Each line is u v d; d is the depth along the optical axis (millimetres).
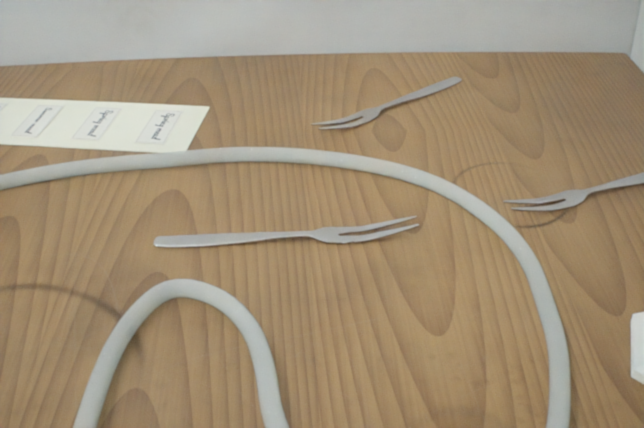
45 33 645
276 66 638
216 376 356
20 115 571
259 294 404
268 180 494
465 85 608
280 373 358
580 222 455
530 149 526
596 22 660
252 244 439
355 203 472
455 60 648
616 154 521
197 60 650
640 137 541
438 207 468
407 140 535
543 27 661
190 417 336
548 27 661
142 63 647
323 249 435
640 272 416
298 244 439
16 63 659
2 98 596
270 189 485
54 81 621
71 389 349
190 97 592
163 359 365
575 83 613
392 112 570
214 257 429
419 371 358
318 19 650
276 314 391
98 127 552
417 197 477
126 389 349
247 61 647
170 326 384
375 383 353
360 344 373
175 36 653
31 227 453
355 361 364
